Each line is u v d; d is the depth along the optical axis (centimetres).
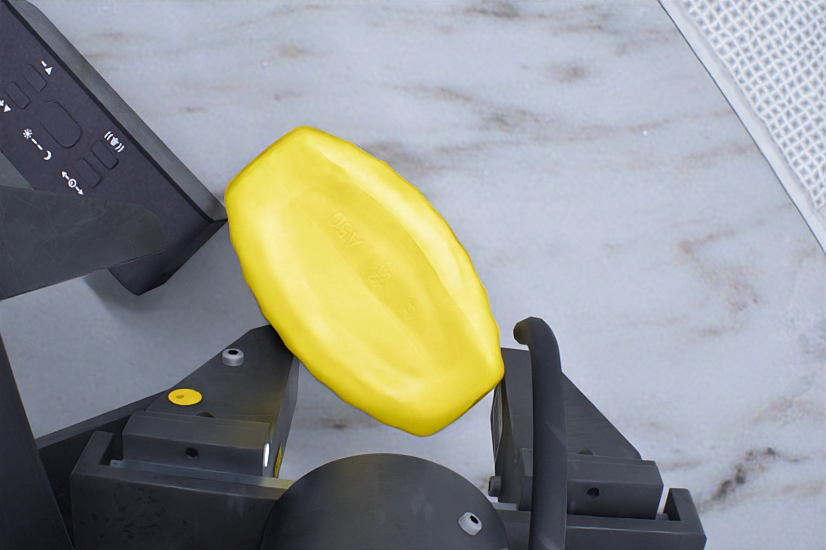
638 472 24.7
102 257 29.6
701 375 49.2
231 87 47.4
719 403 49.4
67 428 30.3
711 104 48.1
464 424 49.1
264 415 27.0
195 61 47.3
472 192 48.2
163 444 24.2
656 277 48.8
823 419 49.6
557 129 48.0
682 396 49.3
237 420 25.3
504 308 48.7
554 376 14.5
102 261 29.6
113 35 47.0
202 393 27.8
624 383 49.1
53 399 48.4
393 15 47.4
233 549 24.0
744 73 47.8
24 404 48.4
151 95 47.3
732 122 48.2
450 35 47.5
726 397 49.4
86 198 29.5
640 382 49.2
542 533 12.3
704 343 49.1
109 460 24.9
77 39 47.0
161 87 47.3
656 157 48.3
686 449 49.5
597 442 27.3
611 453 26.8
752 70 47.8
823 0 47.6
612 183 48.3
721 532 50.0
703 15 47.5
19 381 48.3
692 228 48.6
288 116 47.6
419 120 47.8
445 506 21.4
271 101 47.5
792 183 48.3
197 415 25.5
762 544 50.1
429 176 48.0
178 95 47.4
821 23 47.7
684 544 23.6
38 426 48.5
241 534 23.8
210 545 24.0
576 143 48.1
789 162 48.2
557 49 47.7
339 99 47.6
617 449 27.1
